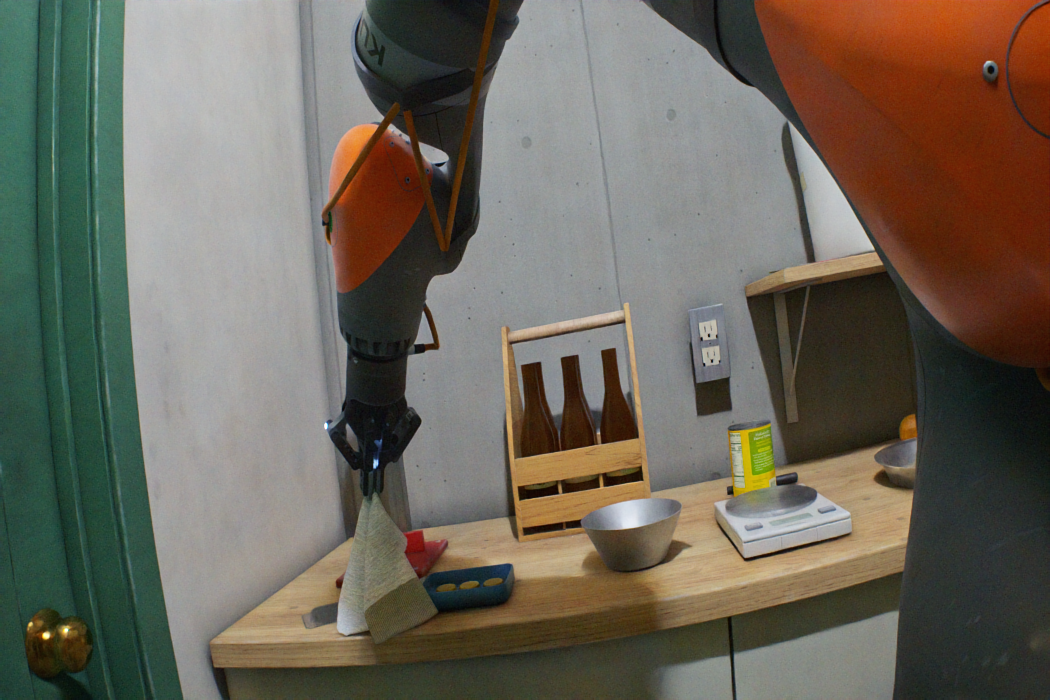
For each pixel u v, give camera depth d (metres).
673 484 1.249
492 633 0.727
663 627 0.707
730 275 1.241
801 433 1.223
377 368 0.724
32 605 0.566
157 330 0.766
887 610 0.698
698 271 1.247
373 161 0.633
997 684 0.211
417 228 0.662
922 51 0.185
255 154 1.094
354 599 0.799
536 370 1.278
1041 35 0.154
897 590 0.697
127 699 0.632
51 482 0.626
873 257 0.953
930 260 0.218
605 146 1.268
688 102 1.252
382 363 0.724
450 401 1.295
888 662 0.697
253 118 1.094
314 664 0.749
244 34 1.072
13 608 0.539
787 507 0.815
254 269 1.058
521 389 1.281
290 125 1.258
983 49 0.167
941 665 0.240
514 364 1.178
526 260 1.282
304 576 1.048
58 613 0.599
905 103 0.195
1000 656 0.213
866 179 0.230
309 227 1.315
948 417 0.292
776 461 1.228
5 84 0.591
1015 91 0.161
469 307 1.293
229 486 0.900
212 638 0.791
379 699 0.762
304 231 1.288
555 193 1.277
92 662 0.625
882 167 0.217
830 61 0.222
